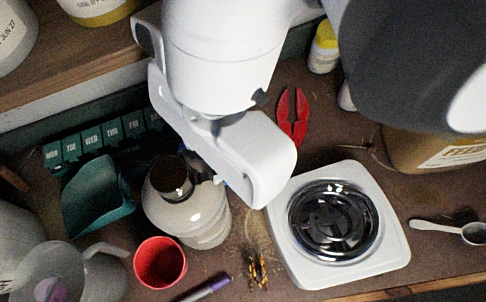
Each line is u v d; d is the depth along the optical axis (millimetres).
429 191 504
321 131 587
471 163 476
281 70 653
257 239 560
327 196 505
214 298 550
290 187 518
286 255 488
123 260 623
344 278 455
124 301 596
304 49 638
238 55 156
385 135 536
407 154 480
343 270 458
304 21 582
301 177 518
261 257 548
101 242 651
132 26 222
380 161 538
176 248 582
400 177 523
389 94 102
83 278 637
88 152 664
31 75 349
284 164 225
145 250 539
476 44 76
